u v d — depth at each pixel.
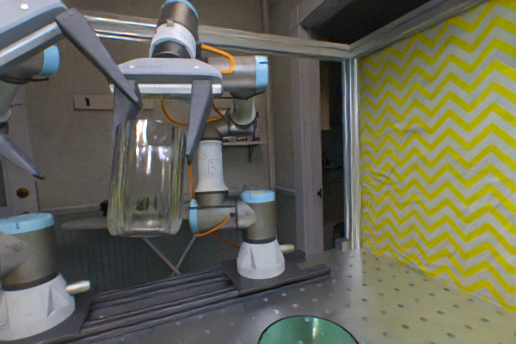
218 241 2.123
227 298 0.605
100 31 0.580
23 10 0.251
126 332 0.524
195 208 0.651
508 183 0.523
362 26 3.246
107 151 1.802
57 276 0.533
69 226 1.508
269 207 0.660
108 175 1.815
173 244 1.999
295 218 1.987
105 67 0.263
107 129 1.793
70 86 1.701
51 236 0.521
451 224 0.629
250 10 2.084
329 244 2.316
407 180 0.726
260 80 0.485
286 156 2.054
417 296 0.604
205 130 0.670
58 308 0.521
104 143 1.793
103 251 1.834
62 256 1.749
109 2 1.744
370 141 0.834
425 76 0.658
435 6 0.591
